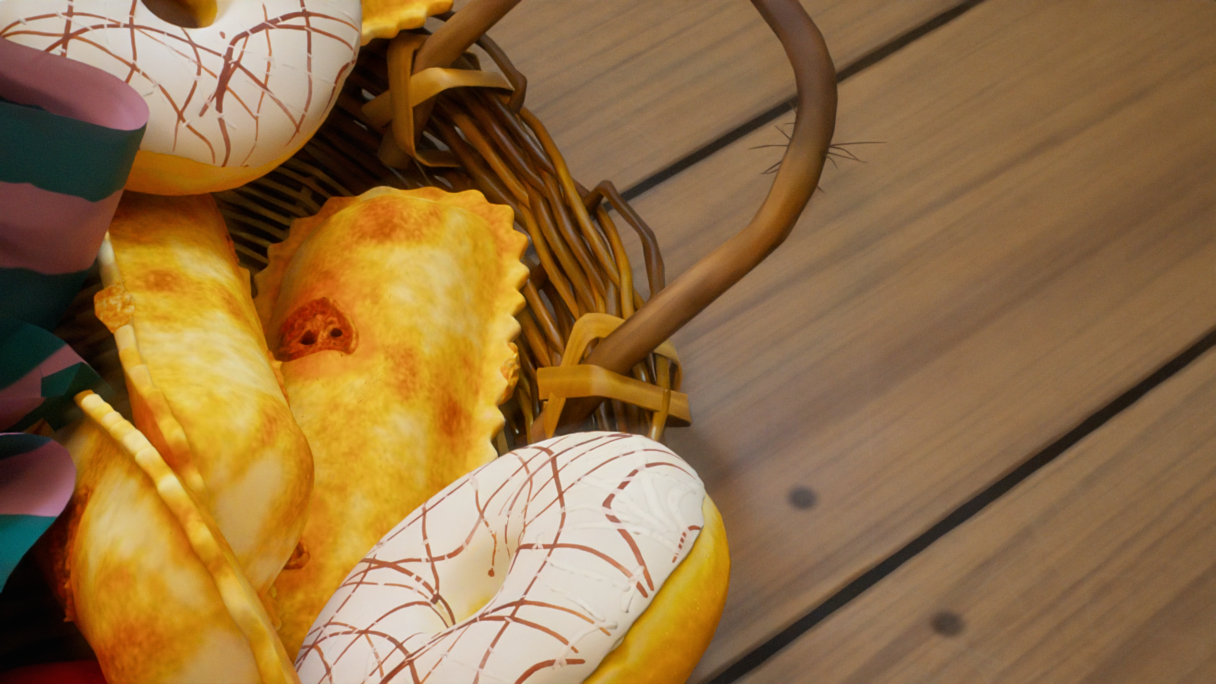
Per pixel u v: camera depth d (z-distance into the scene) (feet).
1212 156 2.022
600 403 1.654
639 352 1.617
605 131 2.047
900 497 1.763
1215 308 1.896
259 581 1.430
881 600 1.697
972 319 1.889
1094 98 2.074
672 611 1.316
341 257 1.733
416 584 1.442
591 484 1.389
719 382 1.844
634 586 1.306
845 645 1.670
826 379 1.846
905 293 1.910
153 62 1.574
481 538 1.444
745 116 2.059
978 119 2.055
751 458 1.790
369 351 1.673
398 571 1.457
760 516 1.752
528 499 1.428
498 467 1.486
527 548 1.372
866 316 1.892
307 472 1.440
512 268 1.797
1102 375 1.847
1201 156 2.022
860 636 1.676
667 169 2.013
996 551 1.727
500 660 1.300
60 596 1.381
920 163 2.016
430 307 1.713
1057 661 1.659
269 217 1.931
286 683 1.184
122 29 1.573
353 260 1.727
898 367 1.854
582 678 1.290
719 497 1.764
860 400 1.830
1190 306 1.898
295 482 1.427
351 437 1.626
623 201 1.759
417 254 1.732
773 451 1.795
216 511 1.380
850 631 1.679
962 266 1.931
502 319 1.771
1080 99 2.073
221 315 1.518
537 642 1.296
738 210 1.977
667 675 1.314
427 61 1.842
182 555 1.194
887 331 1.881
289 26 1.647
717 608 1.347
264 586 1.443
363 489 1.605
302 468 1.434
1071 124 2.050
